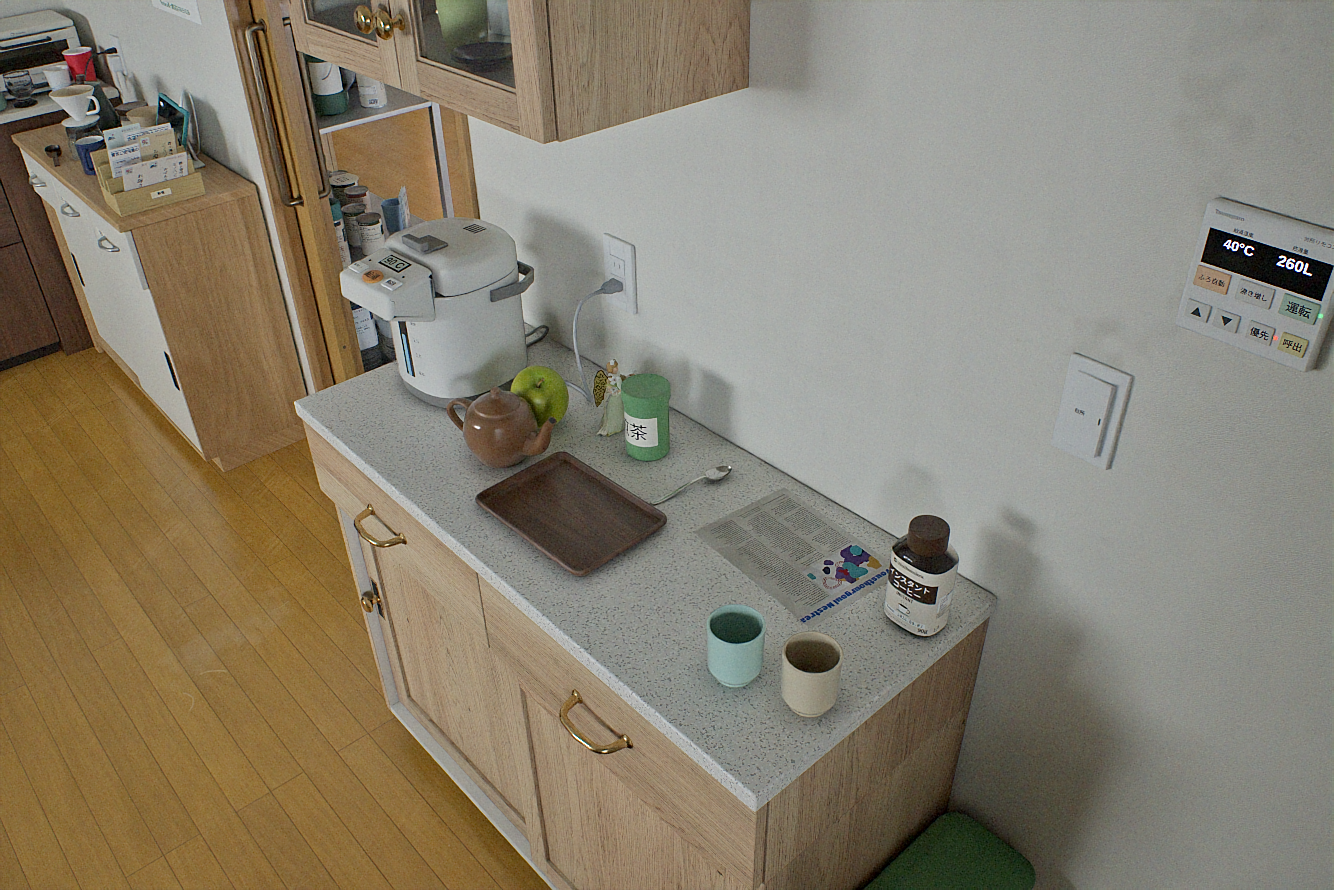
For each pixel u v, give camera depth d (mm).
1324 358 922
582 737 1298
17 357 3592
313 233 2734
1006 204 1107
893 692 1233
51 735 2251
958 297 1204
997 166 1097
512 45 1110
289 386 3081
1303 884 1160
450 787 2134
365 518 1737
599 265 1722
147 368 3120
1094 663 1268
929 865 1459
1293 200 889
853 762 1246
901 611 1282
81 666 2421
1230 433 1019
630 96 1191
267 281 2896
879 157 1208
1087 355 1106
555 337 1920
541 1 1062
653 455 1595
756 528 1464
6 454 3153
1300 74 845
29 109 3240
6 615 2566
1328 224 875
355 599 2601
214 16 2539
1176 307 1010
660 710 1198
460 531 1470
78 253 3330
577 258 1762
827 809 1254
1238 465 1026
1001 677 1400
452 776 2055
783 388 1500
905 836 1505
